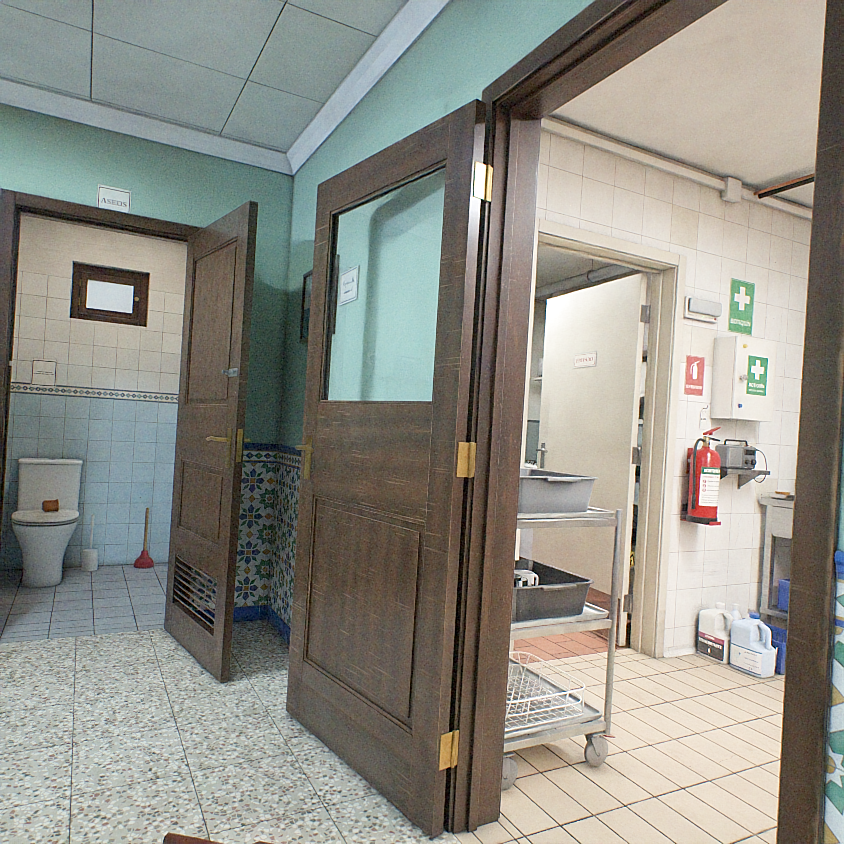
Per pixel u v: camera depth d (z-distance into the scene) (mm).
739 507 3644
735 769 2249
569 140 2998
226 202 3439
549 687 2434
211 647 2783
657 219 3280
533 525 2010
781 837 970
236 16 2353
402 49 2355
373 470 2068
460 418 1764
